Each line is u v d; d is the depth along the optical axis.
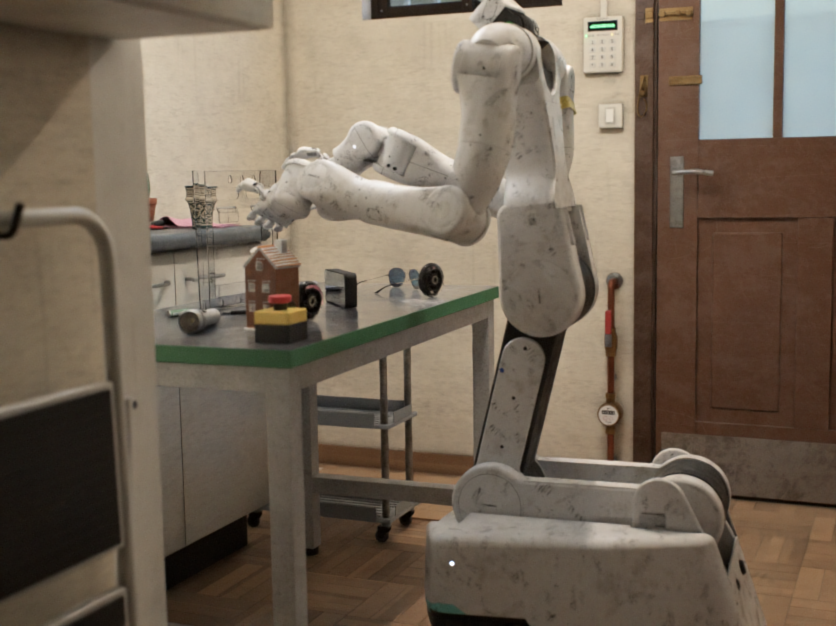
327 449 4.215
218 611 2.806
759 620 2.289
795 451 3.586
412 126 3.955
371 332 2.234
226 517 3.072
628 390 3.769
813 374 3.541
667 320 3.694
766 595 2.848
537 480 2.238
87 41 1.567
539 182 2.189
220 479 3.039
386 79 3.972
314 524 3.195
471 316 2.808
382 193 2.072
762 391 3.612
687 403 3.700
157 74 3.422
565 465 2.379
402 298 2.705
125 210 1.653
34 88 1.476
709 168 3.589
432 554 2.140
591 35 3.659
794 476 3.595
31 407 1.372
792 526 3.391
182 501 2.882
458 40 3.856
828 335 3.511
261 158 3.981
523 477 2.262
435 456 4.051
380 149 2.432
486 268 3.910
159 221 3.017
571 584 2.078
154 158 3.421
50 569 1.398
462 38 3.850
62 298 1.536
